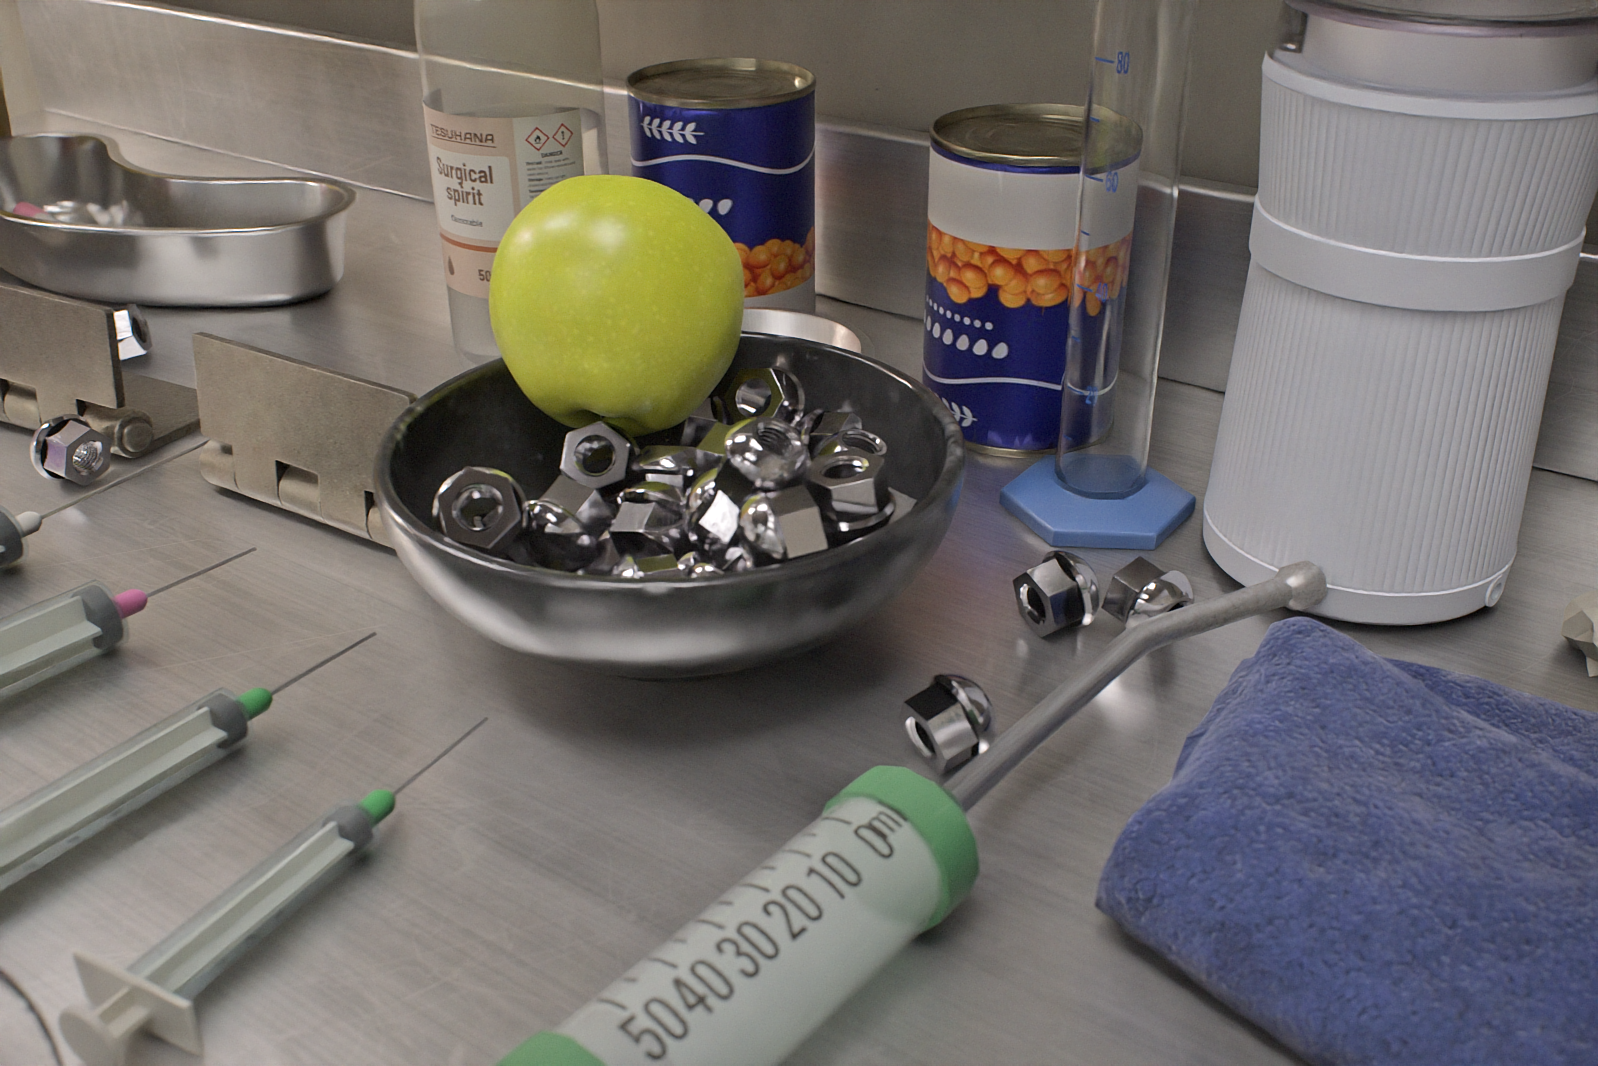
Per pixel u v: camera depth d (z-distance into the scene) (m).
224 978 0.338
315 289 0.700
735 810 0.388
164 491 0.541
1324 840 0.325
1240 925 0.317
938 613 0.469
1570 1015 0.293
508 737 0.415
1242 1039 0.322
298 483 0.512
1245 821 0.329
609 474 0.461
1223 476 0.477
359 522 0.499
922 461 0.469
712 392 0.521
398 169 0.841
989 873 0.367
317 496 0.507
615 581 0.373
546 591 0.376
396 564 0.496
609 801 0.391
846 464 0.409
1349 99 0.395
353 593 0.480
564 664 0.401
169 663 0.446
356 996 0.333
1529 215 0.398
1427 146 0.390
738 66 0.644
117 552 0.503
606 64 0.748
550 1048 0.273
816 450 0.492
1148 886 0.331
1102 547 0.503
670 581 0.373
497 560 0.382
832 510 0.398
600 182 0.451
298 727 0.419
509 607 0.383
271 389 0.502
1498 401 0.426
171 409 0.592
